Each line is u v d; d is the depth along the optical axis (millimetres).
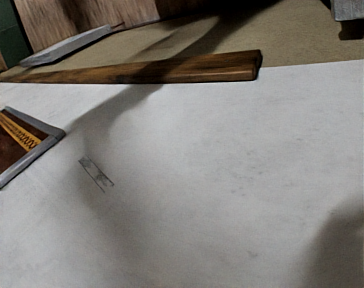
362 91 198
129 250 128
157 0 1501
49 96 625
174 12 1475
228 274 90
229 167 190
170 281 95
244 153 201
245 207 142
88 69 710
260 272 82
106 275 104
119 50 957
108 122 356
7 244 122
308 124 199
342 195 107
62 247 133
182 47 663
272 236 107
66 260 117
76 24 2139
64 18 2218
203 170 198
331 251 67
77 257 122
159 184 197
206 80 380
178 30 952
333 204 105
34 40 2940
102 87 544
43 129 372
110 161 253
